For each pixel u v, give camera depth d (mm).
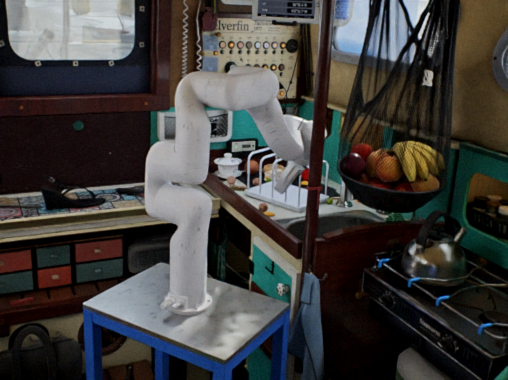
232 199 2062
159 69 2251
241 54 2373
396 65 1502
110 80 2241
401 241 1737
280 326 1576
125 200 2155
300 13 2070
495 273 1793
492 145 1665
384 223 1705
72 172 2229
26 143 2131
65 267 2110
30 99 2088
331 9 1443
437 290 1544
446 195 1795
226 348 1384
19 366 1860
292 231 1910
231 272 2670
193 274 1508
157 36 2214
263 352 1947
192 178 1445
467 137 1745
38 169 2174
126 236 2299
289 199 2065
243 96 1407
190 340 1410
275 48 2422
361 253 1687
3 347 1990
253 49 2388
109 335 2316
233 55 2360
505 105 1588
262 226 1858
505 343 1250
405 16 1703
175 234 1491
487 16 1572
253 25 2359
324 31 1457
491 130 1654
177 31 2258
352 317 1743
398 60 1496
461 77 1709
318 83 1497
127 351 2191
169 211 1473
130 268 2224
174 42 2265
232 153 2451
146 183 1492
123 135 2269
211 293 1639
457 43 1692
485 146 1696
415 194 1553
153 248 2234
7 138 2099
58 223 1938
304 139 1736
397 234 1723
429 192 1566
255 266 1946
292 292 1725
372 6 1689
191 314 1522
